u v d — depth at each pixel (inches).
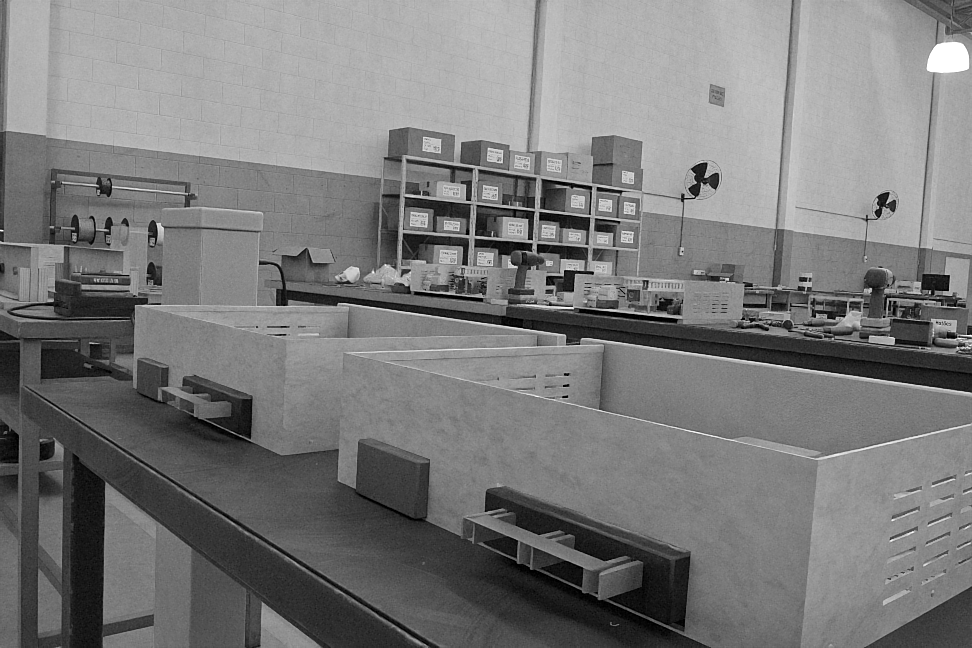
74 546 49.93
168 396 42.59
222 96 320.96
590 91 450.07
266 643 86.92
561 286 448.96
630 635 20.91
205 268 63.79
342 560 24.94
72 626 50.23
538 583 24.03
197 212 63.30
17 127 271.51
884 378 96.95
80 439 41.20
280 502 30.31
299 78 340.90
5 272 91.35
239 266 65.54
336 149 354.79
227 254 64.82
